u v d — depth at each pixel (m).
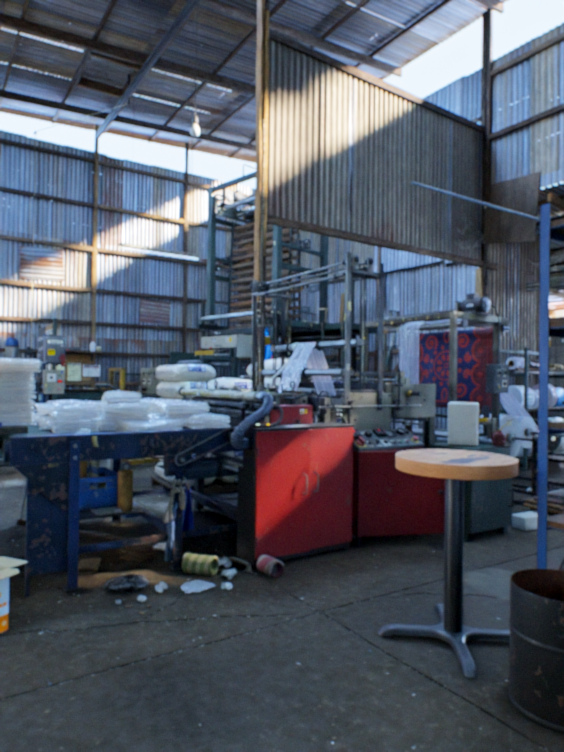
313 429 3.279
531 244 7.643
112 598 2.648
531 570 1.969
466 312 4.640
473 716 1.752
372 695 1.862
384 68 8.167
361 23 7.347
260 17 4.966
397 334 8.377
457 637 2.196
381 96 5.974
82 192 9.950
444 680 1.961
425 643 2.237
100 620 2.407
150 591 2.741
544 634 1.701
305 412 3.413
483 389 4.894
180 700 1.817
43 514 2.688
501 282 7.274
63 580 2.873
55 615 2.451
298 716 1.740
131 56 7.665
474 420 3.810
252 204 8.842
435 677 1.980
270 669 2.019
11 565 2.337
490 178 7.002
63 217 9.766
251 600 2.647
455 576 2.237
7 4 6.754
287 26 7.229
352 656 2.123
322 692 1.875
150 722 1.699
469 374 4.989
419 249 6.320
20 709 1.756
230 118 9.895
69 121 9.091
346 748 1.591
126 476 3.460
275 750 1.579
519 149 6.699
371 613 2.518
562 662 1.671
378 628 2.366
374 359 8.808
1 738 1.614
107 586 2.799
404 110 6.192
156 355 10.644
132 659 2.077
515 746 1.611
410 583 2.899
